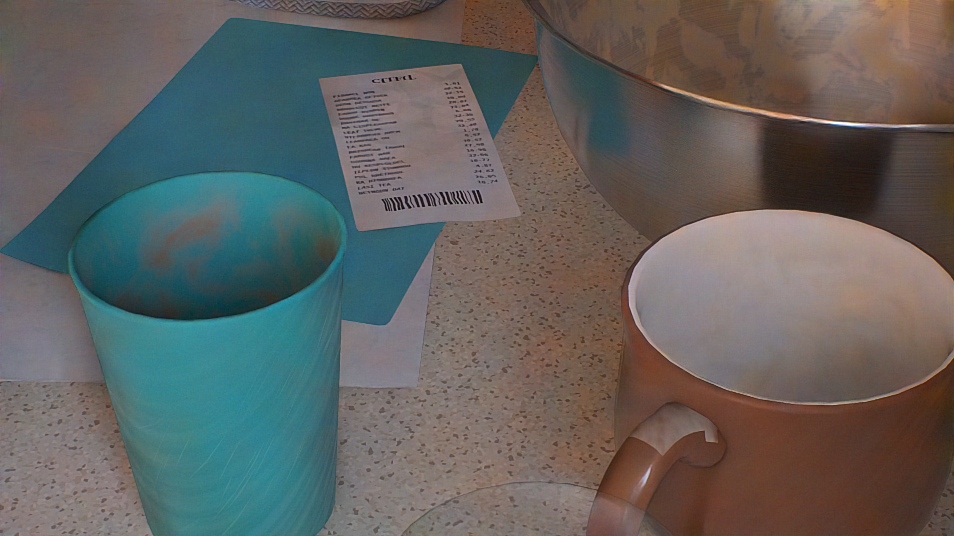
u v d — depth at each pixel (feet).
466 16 2.522
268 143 2.200
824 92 2.177
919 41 2.151
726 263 1.549
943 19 2.136
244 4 2.548
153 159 2.169
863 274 1.528
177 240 1.566
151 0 2.575
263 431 1.449
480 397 1.761
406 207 2.060
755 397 1.308
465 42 2.450
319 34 2.465
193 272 1.588
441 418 1.733
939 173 1.563
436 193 2.086
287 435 1.468
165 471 1.480
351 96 2.300
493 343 1.839
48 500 1.637
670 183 1.672
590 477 1.654
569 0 2.014
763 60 2.185
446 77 2.342
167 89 2.329
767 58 2.186
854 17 2.181
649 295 1.484
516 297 1.912
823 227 1.528
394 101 2.287
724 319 1.592
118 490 1.648
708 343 1.603
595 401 1.753
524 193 2.099
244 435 1.443
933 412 1.351
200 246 1.578
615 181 1.748
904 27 2.160
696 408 1.342
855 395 1.599
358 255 1.977
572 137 1.794
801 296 1.575
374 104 2.281
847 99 2.170
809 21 2.189
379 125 2.232
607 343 1.837
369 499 1.632
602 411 1.739
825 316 1.579
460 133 2.213
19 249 1.978
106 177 2.129
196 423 1.427
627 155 1.697
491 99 2.297
